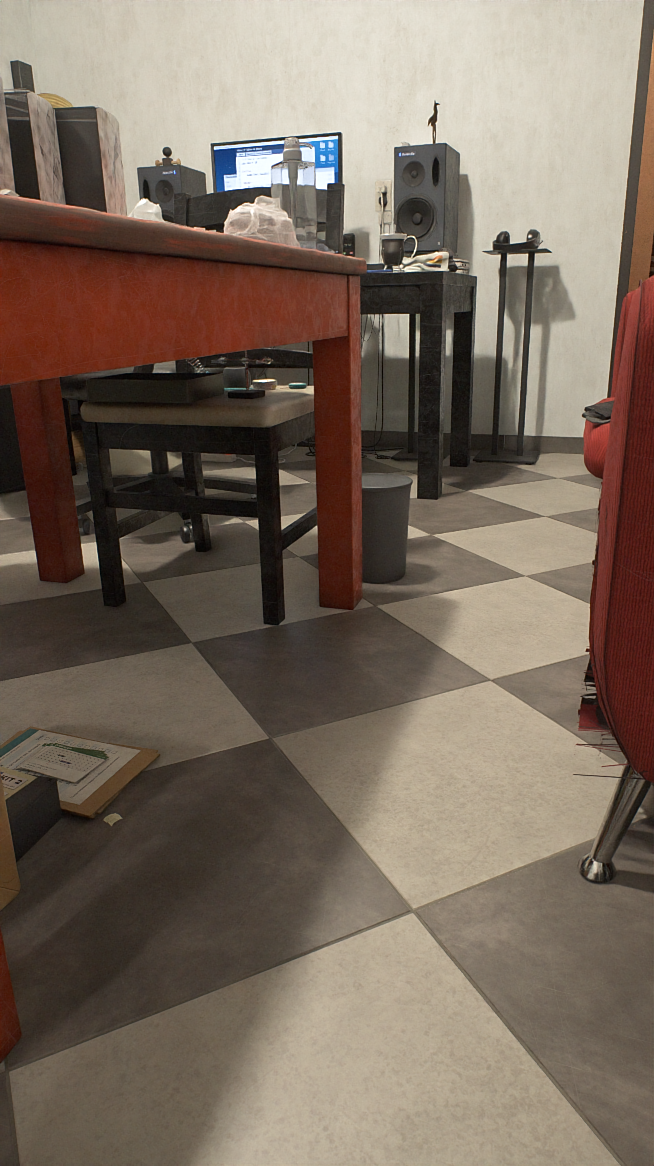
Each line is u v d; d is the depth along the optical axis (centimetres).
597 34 305.0
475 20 316.2
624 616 83.0
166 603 185.2
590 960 82.9
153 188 343.9
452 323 356.1
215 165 321.1
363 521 190.2
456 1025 75.7
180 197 196.3
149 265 86.2
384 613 176.8
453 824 104.8
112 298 80.1
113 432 169.1
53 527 195.2
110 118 85.8
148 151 374.6
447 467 332.5
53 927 88.6
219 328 103.7
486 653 155.7
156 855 100.0
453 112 329.0
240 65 349.4
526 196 330.5
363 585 194.7
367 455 362.2
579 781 113.7
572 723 129.3
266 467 159.7
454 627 168.5
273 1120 67.2
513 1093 69.1
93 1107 68.5
